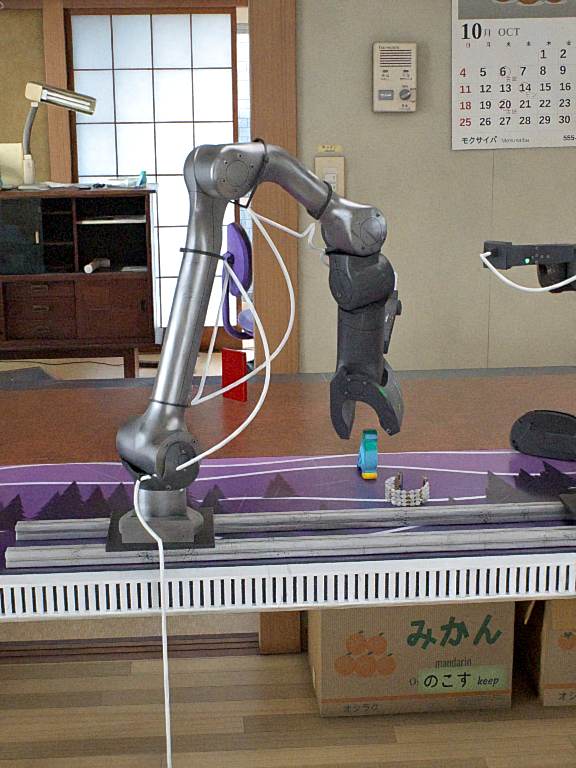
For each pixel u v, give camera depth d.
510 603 2.815
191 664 3.113
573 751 2.690
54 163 6.384
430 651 2.825
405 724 2.813
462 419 2.124
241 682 3.017
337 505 1.706
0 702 2.928
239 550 1.517
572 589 1.516
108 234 5.961
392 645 2.814
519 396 2.272
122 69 6.319
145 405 2.236
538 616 2.908
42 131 6.377
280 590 1.485
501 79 2.862
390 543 1.527
